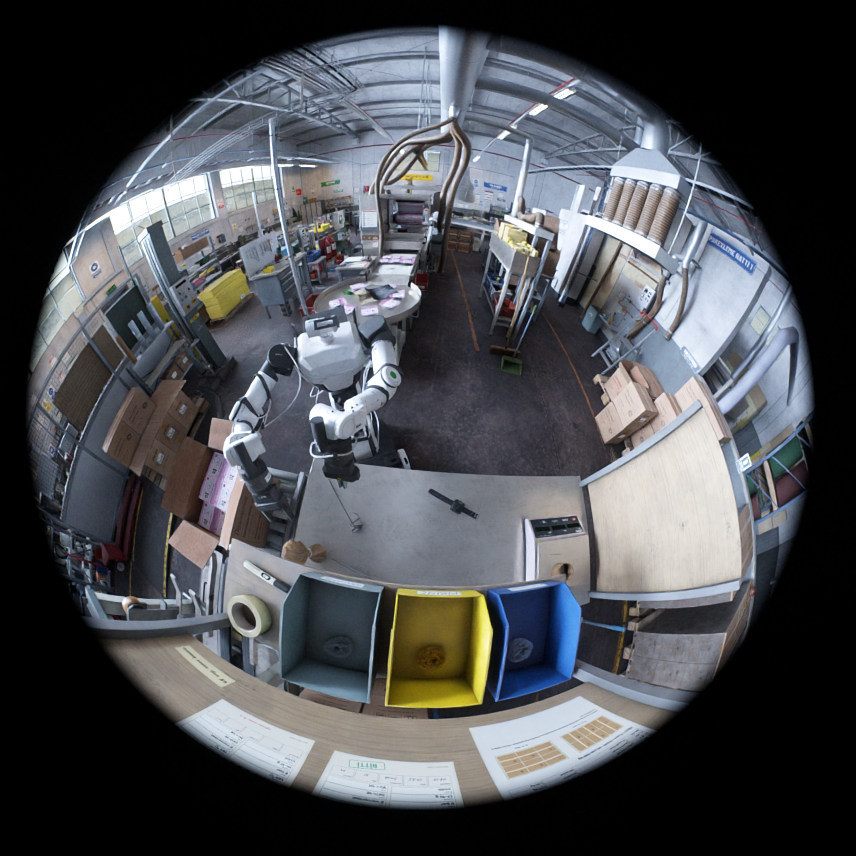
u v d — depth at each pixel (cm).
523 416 215.5
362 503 85.4
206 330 182.0
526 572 69.3
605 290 296.0
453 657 28.4
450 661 27.8
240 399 66.4
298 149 411.0
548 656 24.7
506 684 19.6
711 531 18.1
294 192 594.2
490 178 598.1
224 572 70.2
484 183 627.6
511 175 559.4
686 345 139.4
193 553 44.5
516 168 518.9
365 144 461.3
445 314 312.9
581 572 60.2
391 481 91.6
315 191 656.9
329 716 9.2
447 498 88.5
